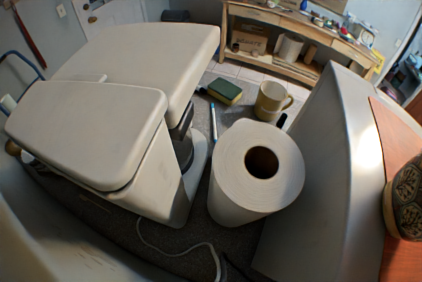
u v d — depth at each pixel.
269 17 1.243
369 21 0.934
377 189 0.122
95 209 0.385
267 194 0.171
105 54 0.157
